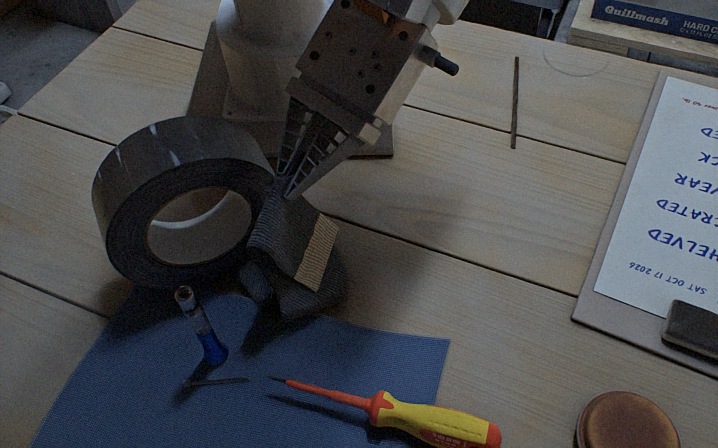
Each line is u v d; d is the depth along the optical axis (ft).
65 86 2.189
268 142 1.954
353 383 1.496
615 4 4.740
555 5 5.789
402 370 1.513
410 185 1.873
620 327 1.557
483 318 1.596
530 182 1.869
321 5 1.890
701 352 1.490
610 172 1.885
